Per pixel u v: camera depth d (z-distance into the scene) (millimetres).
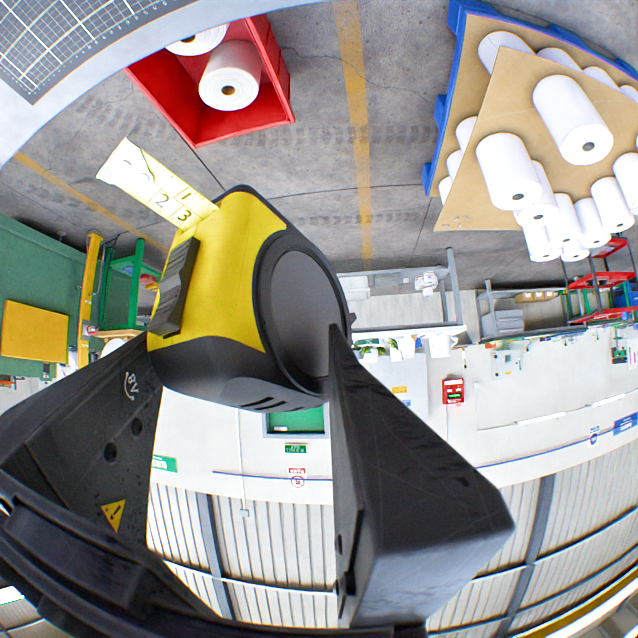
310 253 115
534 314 4138
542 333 3497
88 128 962
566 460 3580
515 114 666
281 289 94
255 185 1724
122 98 868
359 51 818
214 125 965
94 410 63
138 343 86
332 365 78
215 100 817
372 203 1991
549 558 3171
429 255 2973
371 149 1429
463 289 4359
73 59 144
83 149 1087
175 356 79
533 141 768
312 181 1721
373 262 3167
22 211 1382
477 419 4052
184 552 4525
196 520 4618
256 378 77
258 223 91
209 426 4708
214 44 583
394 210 2084
